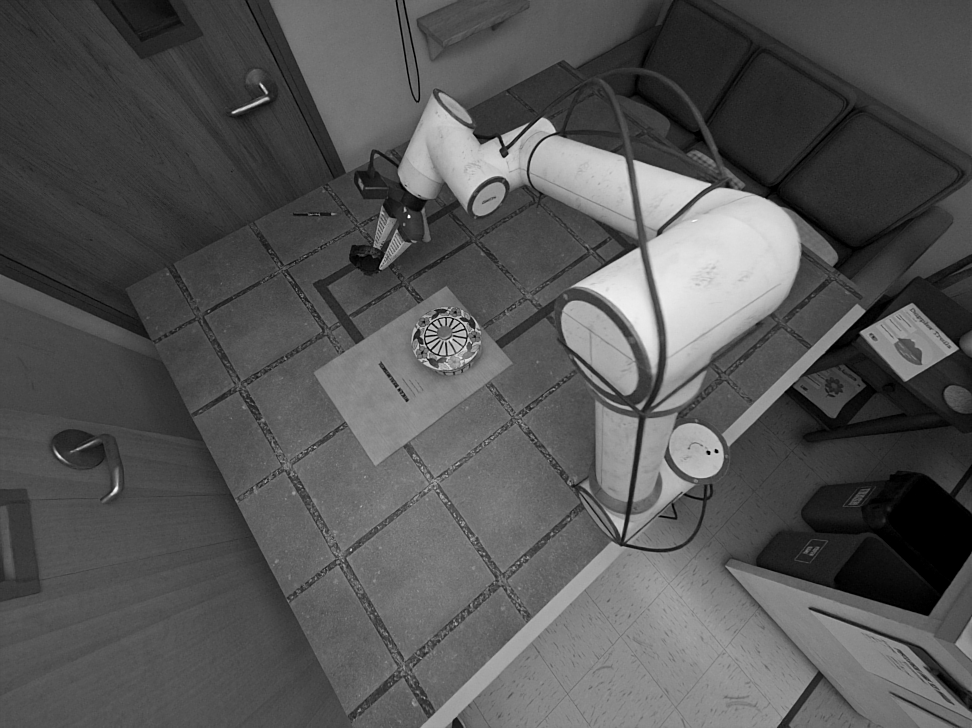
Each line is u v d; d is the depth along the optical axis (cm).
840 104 130.6
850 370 162.9
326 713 87.8
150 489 73.4
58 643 48.4
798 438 167.0
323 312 91.0
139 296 91.8
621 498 51.2
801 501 157.5
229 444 79.5
